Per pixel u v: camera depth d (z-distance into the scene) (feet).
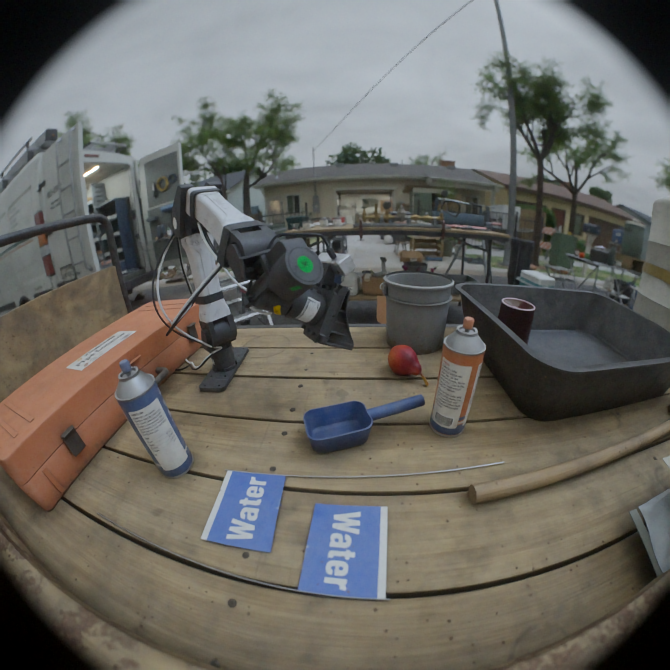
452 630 0.546
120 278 2.668
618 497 0.787
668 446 0.886
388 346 2.409
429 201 30.591
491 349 1.856
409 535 0.923
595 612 0.394
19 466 0.634
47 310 1.637
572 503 0.868
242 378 2.035
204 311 1.775
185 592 0.657
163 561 0.754
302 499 1.111
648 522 0.518
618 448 0.960
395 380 1.941
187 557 0.795
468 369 1.187
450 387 1.269
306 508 1.068
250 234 1.174
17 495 0.730
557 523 0.809
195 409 1.691
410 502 1.068
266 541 0.905
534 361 1.248
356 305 9.435
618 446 0.971
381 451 1.360
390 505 1.065
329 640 0.561
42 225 1.413
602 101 8.068
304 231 6.262
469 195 35.637
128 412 0.936
